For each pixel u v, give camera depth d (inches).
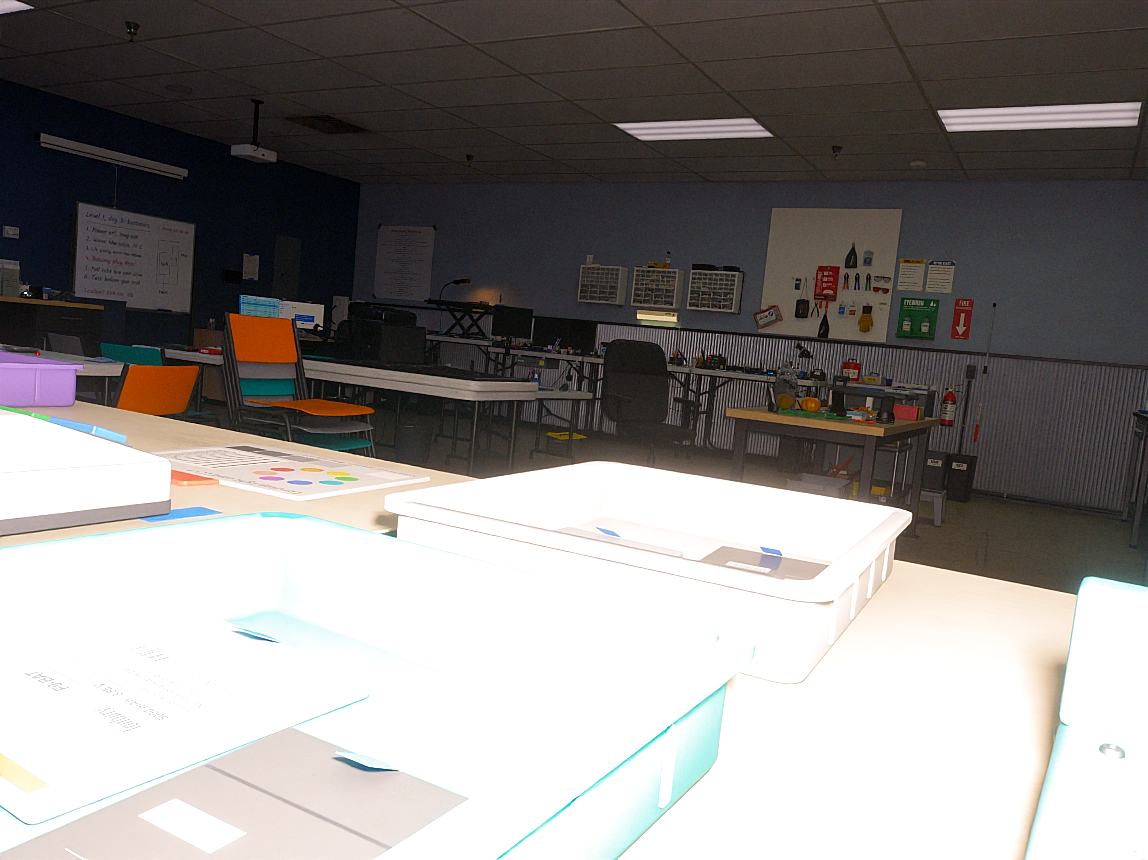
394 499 14.01
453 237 419.57
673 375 351.75
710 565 11.64
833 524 18.53
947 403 309.34
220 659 9.51
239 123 333.97
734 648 8.39
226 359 138.10
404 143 339.93
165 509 16.78
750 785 8.62
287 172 406.64
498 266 407.51
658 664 9.20
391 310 273.03
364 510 19.58
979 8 167.39
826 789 8.69
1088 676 7.11
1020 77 202.42
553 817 5.94
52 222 318.82
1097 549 229.49
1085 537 246.82
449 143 332.62
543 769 5.65
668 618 9.16
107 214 316.75
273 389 146.46
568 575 12.66
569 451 288.05
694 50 205.61
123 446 15.93
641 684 9.31
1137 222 285.34
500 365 407.69
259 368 143.55
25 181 309.10
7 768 6.94
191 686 8.77
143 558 10.36
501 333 385.42
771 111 249.30
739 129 271.66
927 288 317.07
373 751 8.28
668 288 359.23
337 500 20.38
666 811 7.83
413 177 415.94
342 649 10.77
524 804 5.21
